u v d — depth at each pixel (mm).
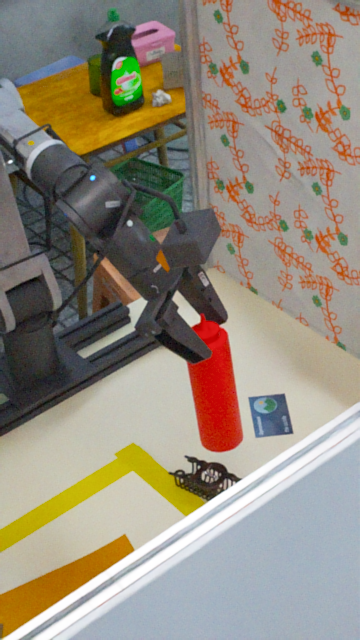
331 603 880
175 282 1375
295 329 1809
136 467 1595
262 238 1801
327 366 1735
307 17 1500
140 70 3221
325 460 784
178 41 4118
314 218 1675
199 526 750
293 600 840
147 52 3216
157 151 3571
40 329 1645
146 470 1589
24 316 1622
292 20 1526
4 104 1431
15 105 1432
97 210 1304
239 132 1727
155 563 723
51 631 688
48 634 686
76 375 1700
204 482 1511
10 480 1592
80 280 3086
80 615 696
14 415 1658
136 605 714
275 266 1807
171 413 1677
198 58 1721
